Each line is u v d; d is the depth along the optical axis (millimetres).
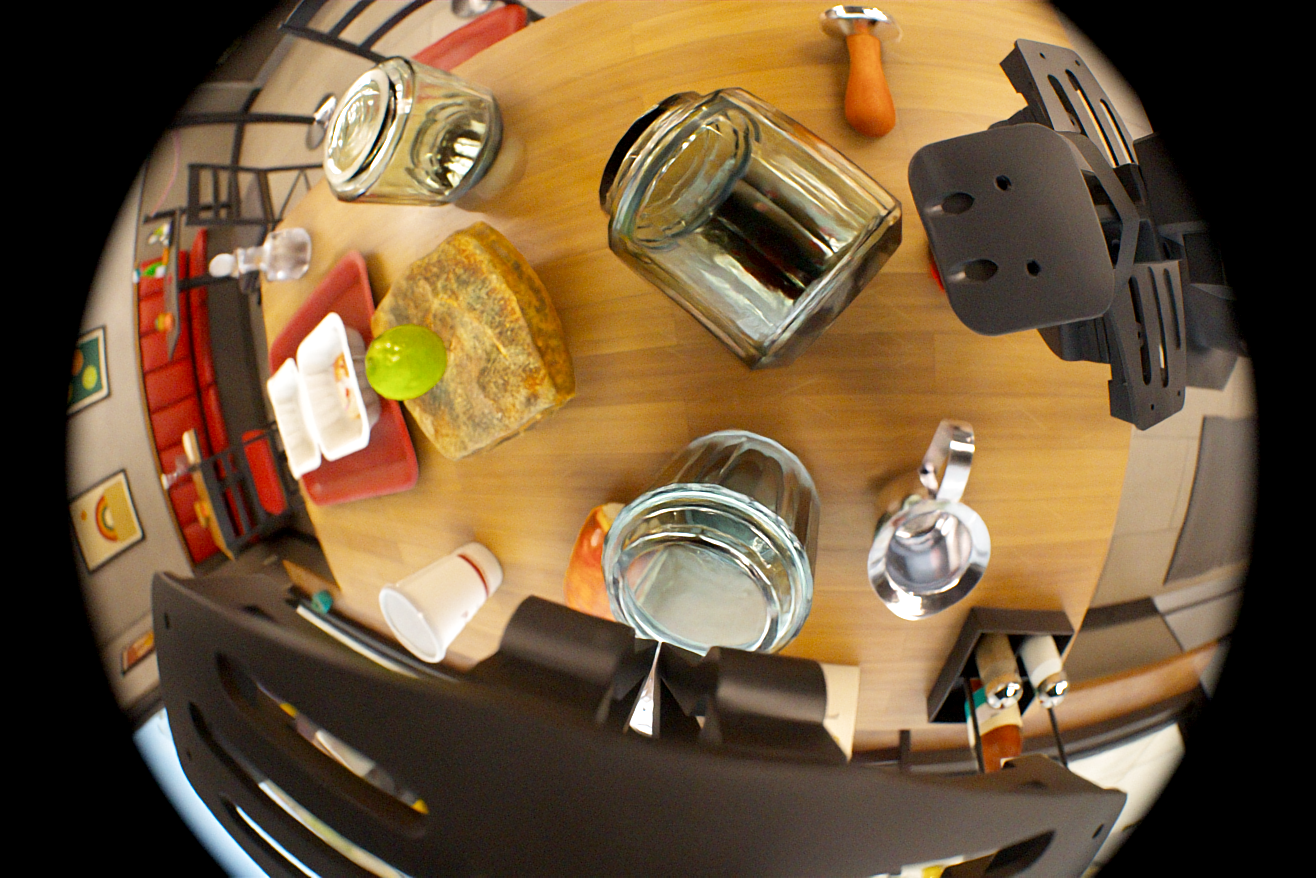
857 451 306
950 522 285
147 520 1342
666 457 361
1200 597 597
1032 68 61
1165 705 400
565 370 304
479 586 442
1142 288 74
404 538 548
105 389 944
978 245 71
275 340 518
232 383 1832
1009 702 227
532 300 287
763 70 226
